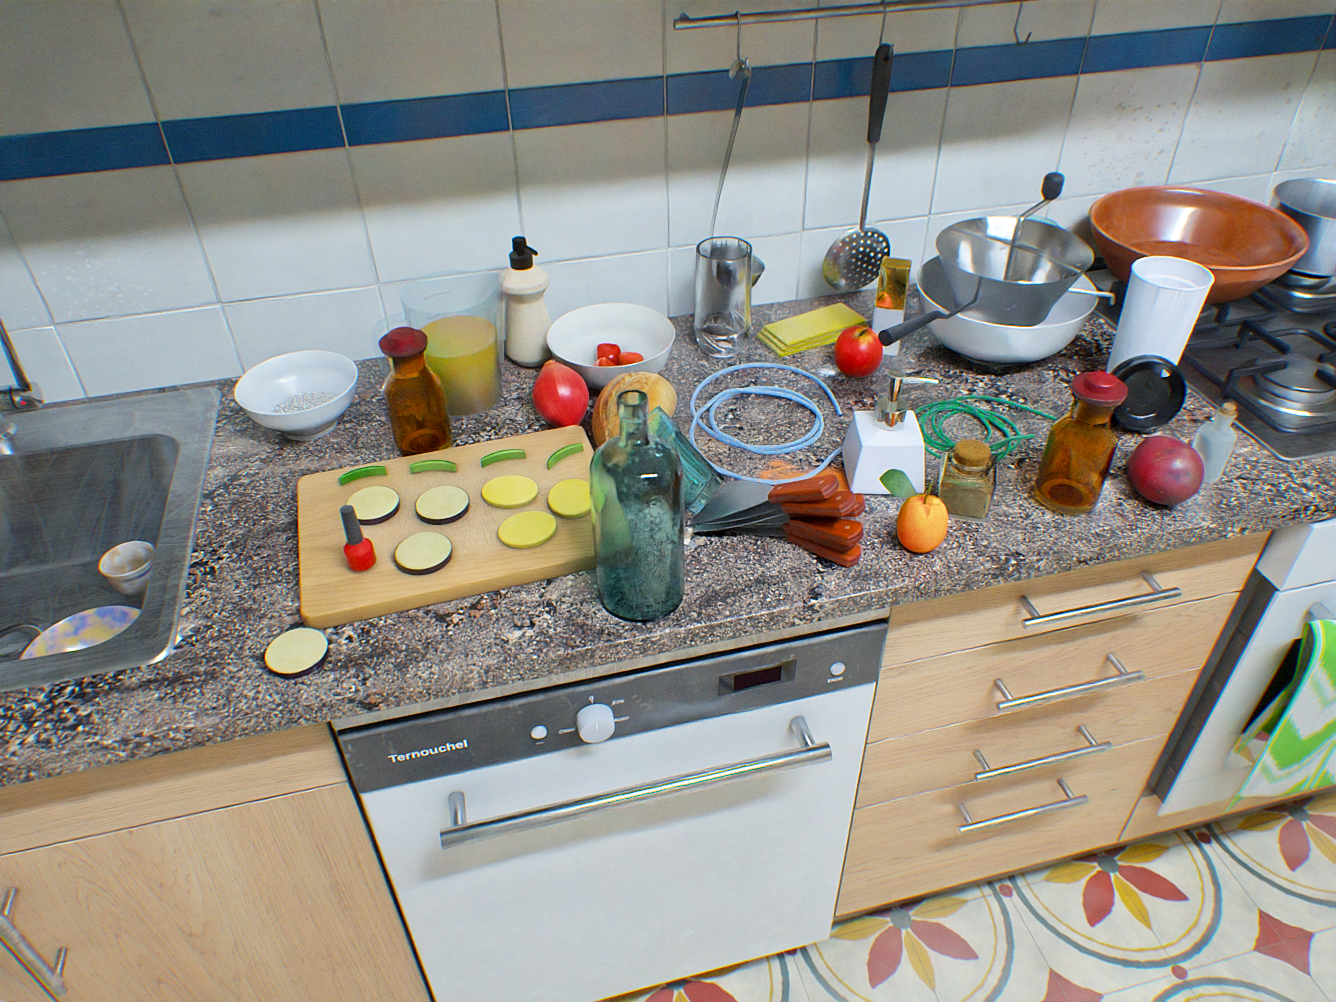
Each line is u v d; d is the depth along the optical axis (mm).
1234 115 1493
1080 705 1312
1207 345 1327
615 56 1216
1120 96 1425
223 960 1180
